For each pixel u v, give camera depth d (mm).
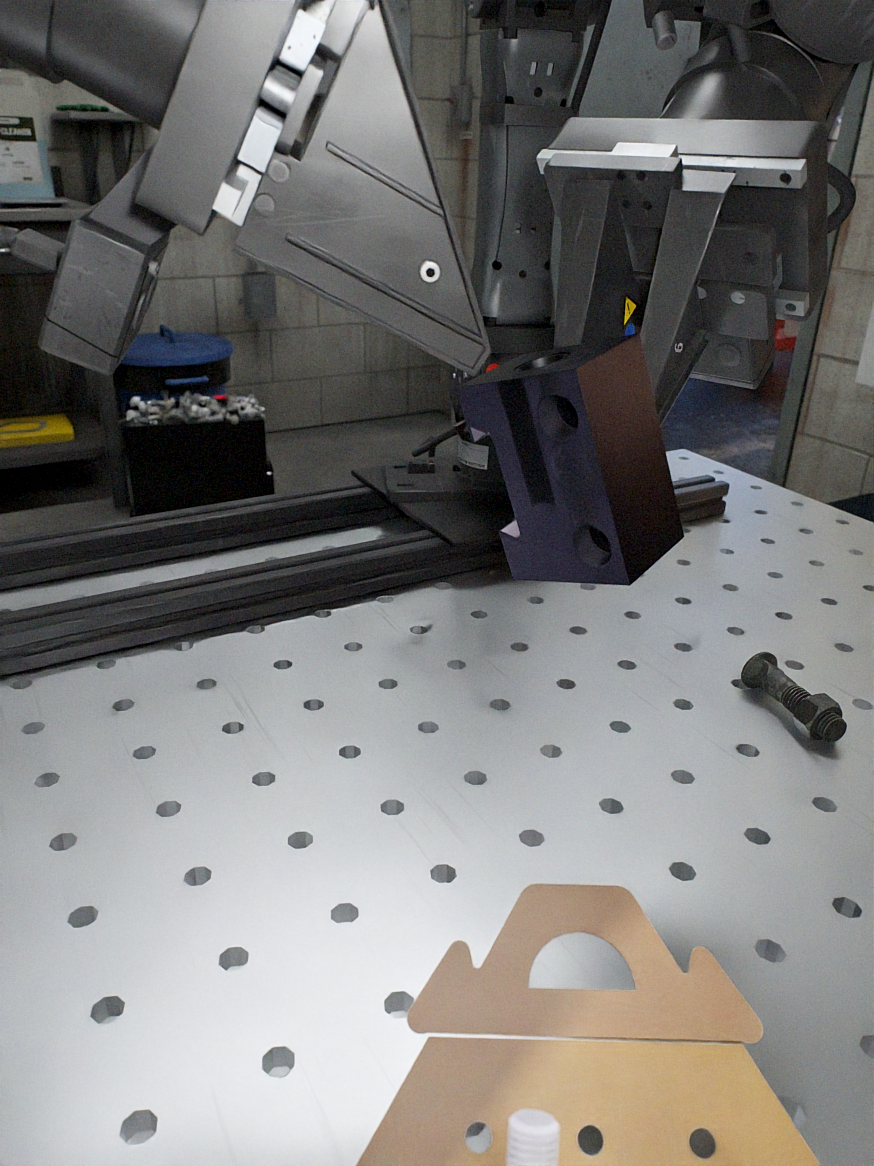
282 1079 316
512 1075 233
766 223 311
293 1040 330
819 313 2176
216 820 436
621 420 284
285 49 235
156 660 570
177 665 565
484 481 741
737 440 3628
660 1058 235
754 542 771
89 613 561
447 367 3772
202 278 3184
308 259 251
